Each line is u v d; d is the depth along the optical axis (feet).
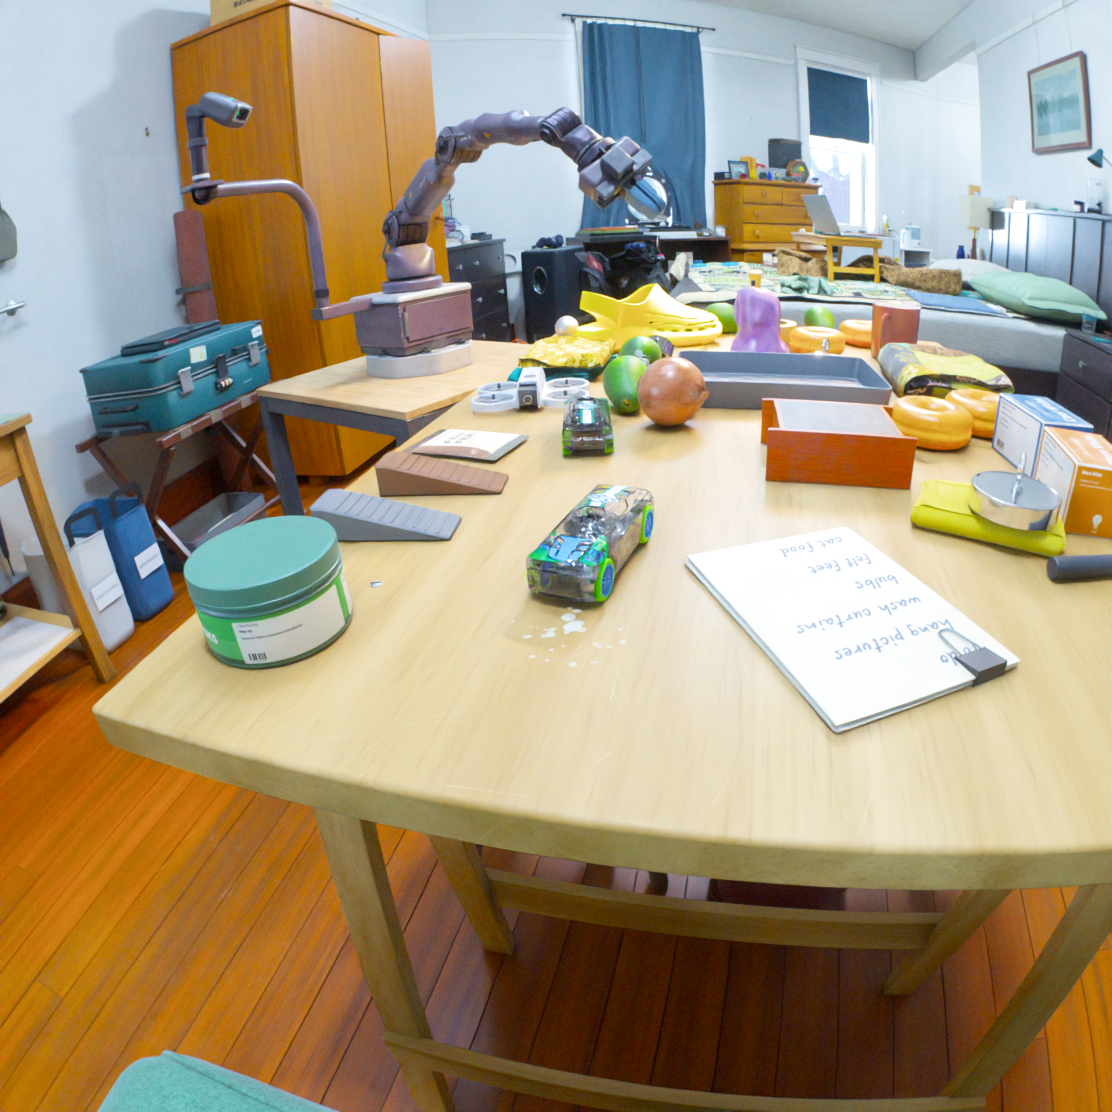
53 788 3.987
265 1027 2.620
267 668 1.243
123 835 3.670
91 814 3.805
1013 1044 1.400
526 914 3.267
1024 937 2.685
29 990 2.534
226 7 6.006
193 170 2.899
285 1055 2.504
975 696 1.036
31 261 5.333
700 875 0.899
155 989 2.724
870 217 18.716
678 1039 2.575
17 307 5.088
